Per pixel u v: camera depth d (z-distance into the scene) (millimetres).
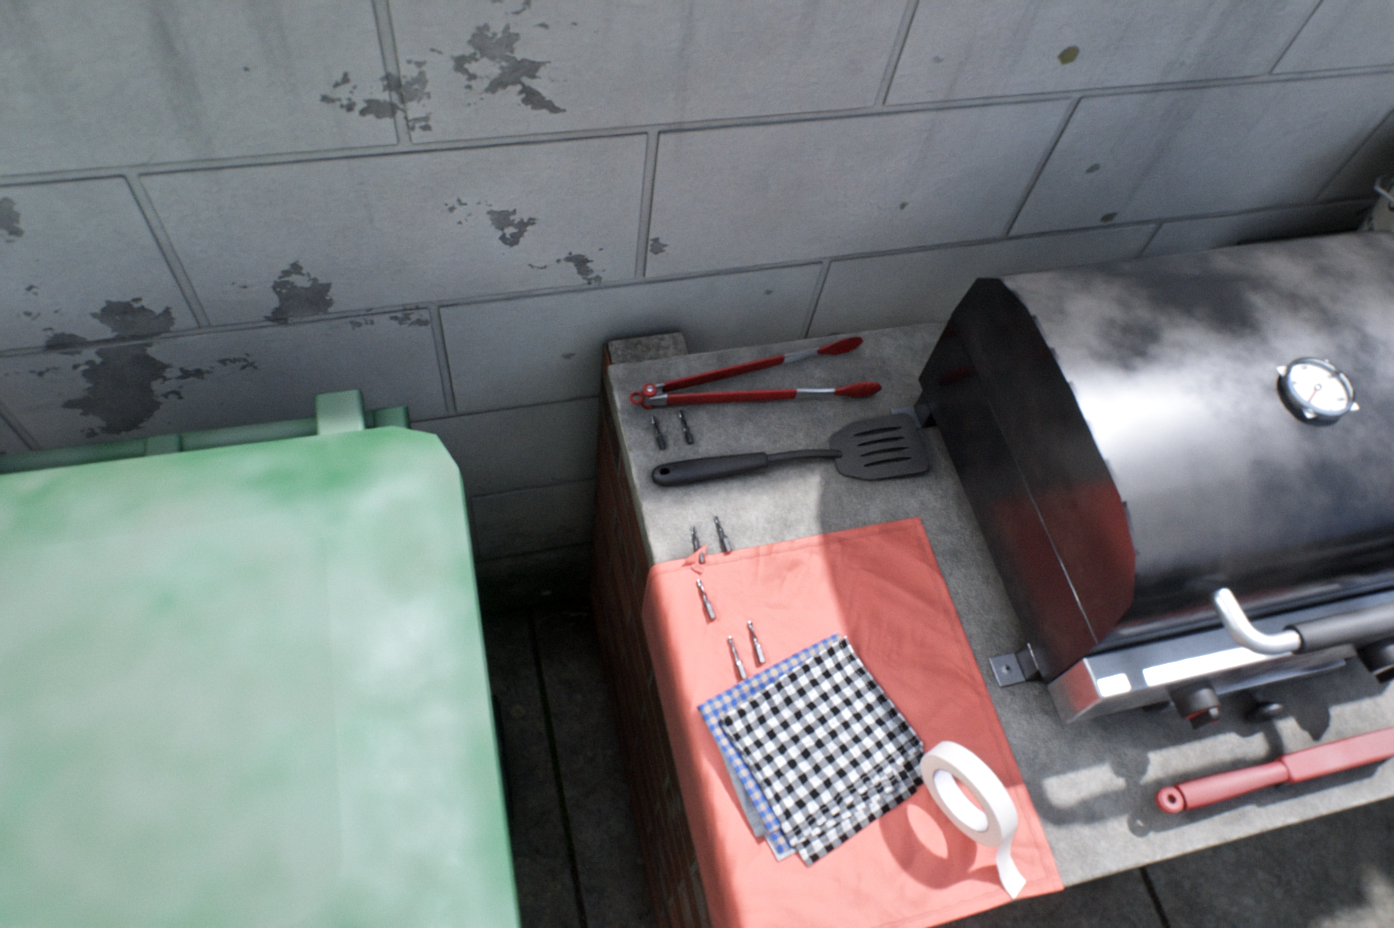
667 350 1231
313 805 701
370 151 918
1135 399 873
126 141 845
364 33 813
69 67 778
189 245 957
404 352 1171
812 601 1042
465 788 737
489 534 1612
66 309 988
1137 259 1015
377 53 832
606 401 1282
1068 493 899
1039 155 1144
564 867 1673
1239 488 850
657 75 918
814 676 986
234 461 838
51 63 771
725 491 1096
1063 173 1182
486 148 944
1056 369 888
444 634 791
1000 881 923
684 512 1077
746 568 1051
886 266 1256
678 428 1129
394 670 762
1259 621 956
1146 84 1088
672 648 1003
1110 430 855
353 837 695
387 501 832
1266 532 848
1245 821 979
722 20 885
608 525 1457
